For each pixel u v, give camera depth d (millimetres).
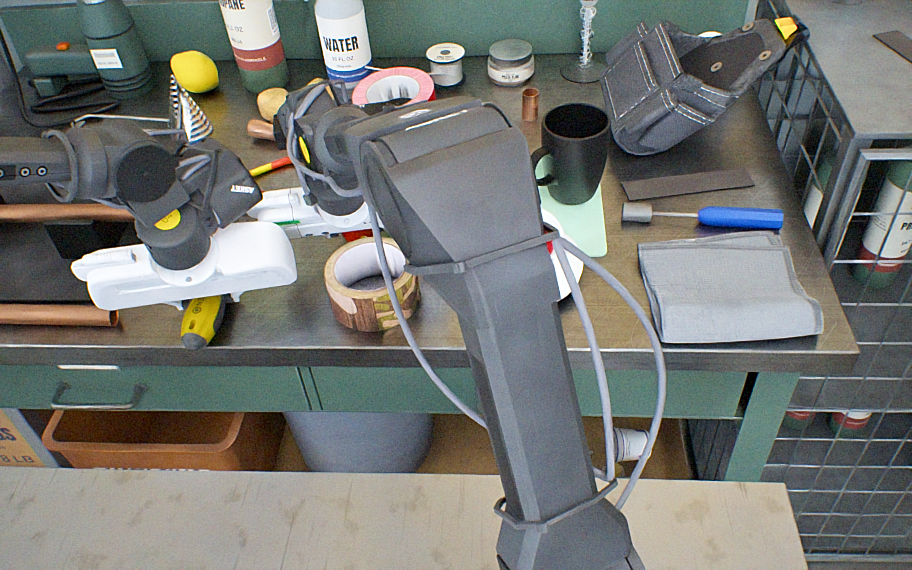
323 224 845
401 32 1239
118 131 634
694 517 672
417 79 1121
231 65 1280
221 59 1292
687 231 923
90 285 744
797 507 1549
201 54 1188
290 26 1243
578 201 955
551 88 1175
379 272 894
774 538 654
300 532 681
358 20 1143
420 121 451
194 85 1185
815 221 958
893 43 970
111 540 686
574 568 473
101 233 919
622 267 885
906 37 980
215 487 719
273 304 872
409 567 653
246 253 765
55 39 1283
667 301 803
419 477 714
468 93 1179
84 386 960
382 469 1389
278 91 1120
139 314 872
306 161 696
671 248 878
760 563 639
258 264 762
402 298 819
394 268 881
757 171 998
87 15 1128
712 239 892
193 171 673
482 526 675
